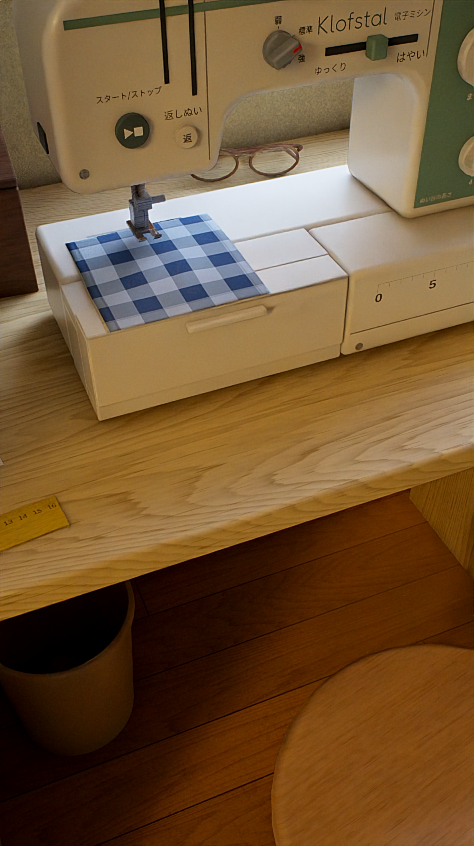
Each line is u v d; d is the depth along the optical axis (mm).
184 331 586
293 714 1220
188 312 578
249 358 626
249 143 998
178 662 1288
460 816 664
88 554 529
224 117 553
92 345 564
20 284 748
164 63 513
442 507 1426
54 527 544
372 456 591
